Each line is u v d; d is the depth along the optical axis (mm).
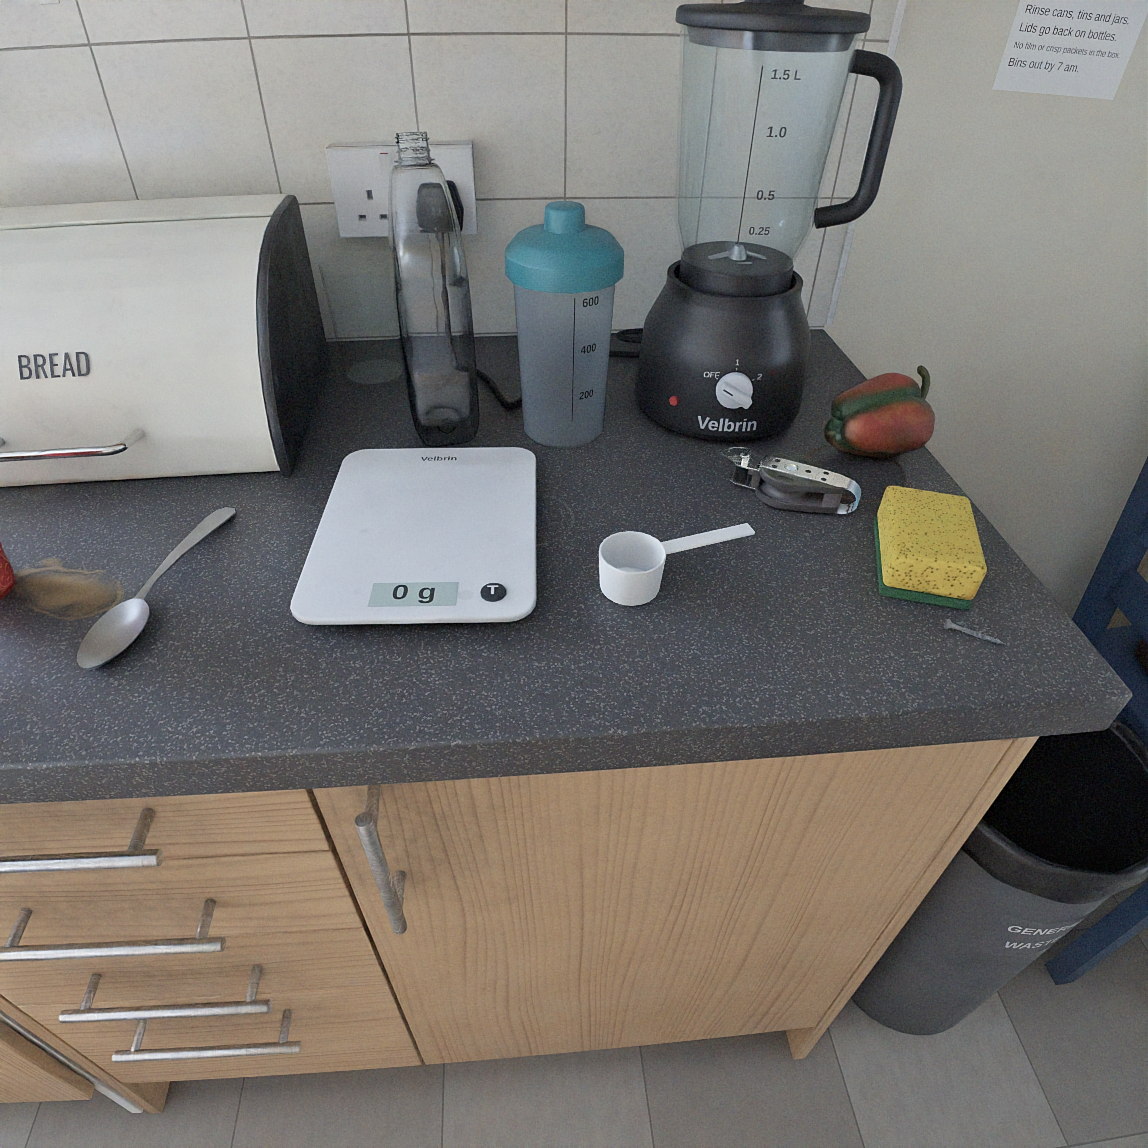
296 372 684
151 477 646
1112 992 1163
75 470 629
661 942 754
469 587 517
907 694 470
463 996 807
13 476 626
